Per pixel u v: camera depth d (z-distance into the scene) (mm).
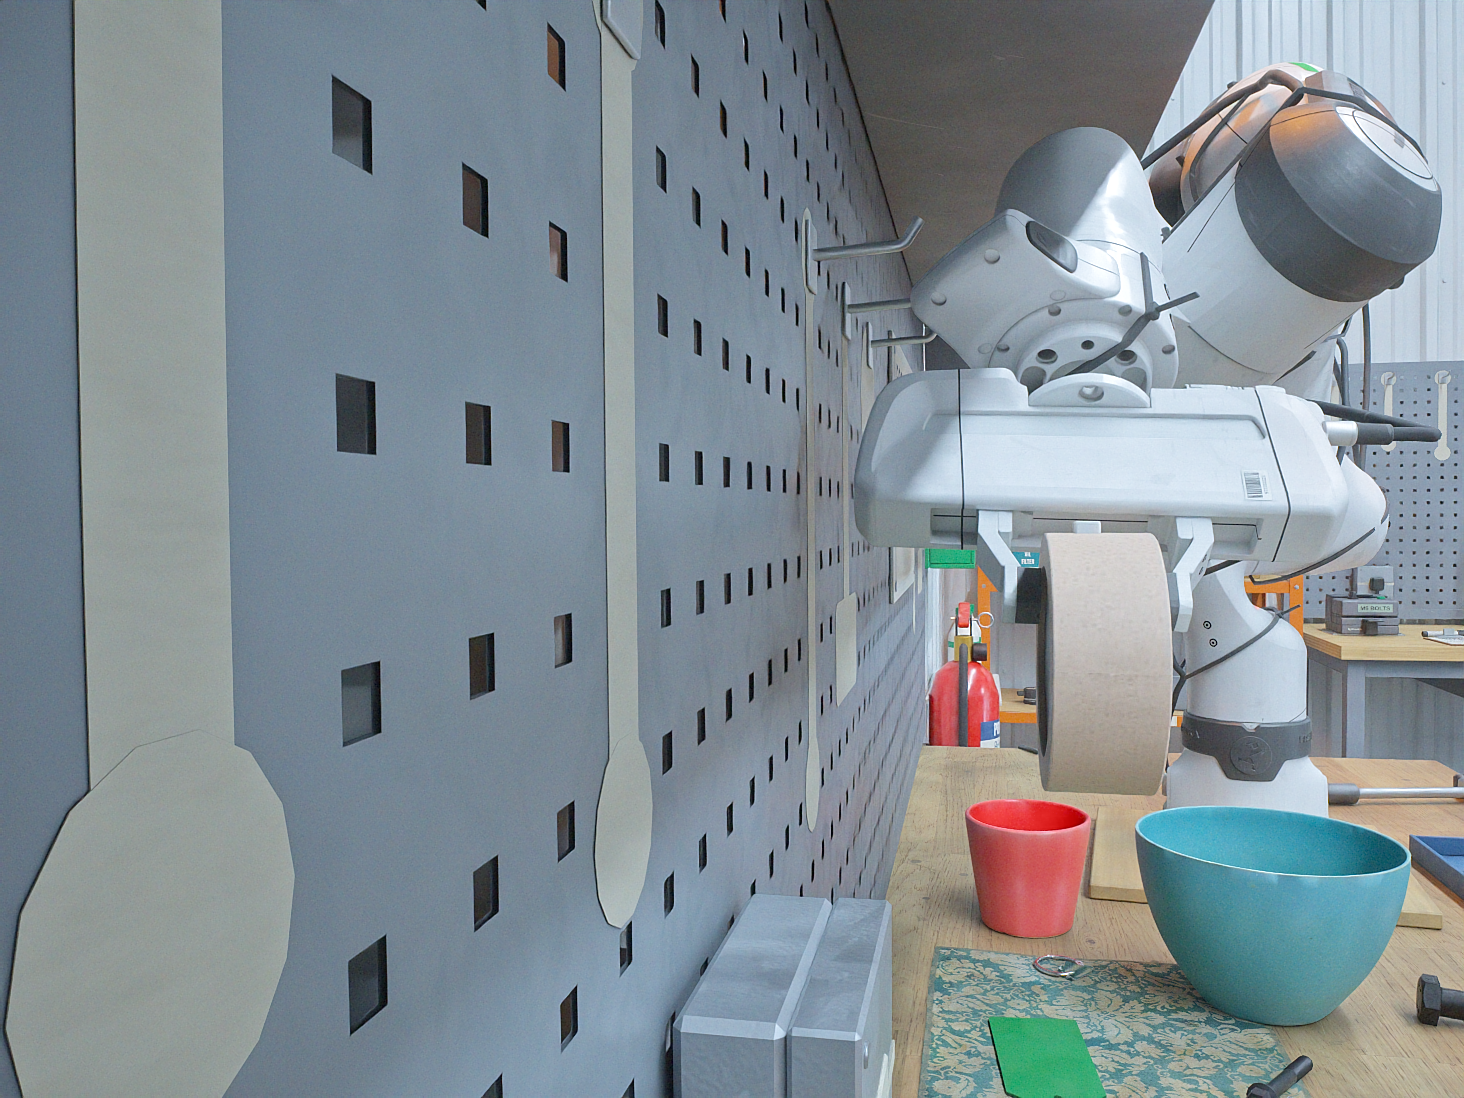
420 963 168
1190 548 458
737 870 389
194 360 119
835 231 675
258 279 130
